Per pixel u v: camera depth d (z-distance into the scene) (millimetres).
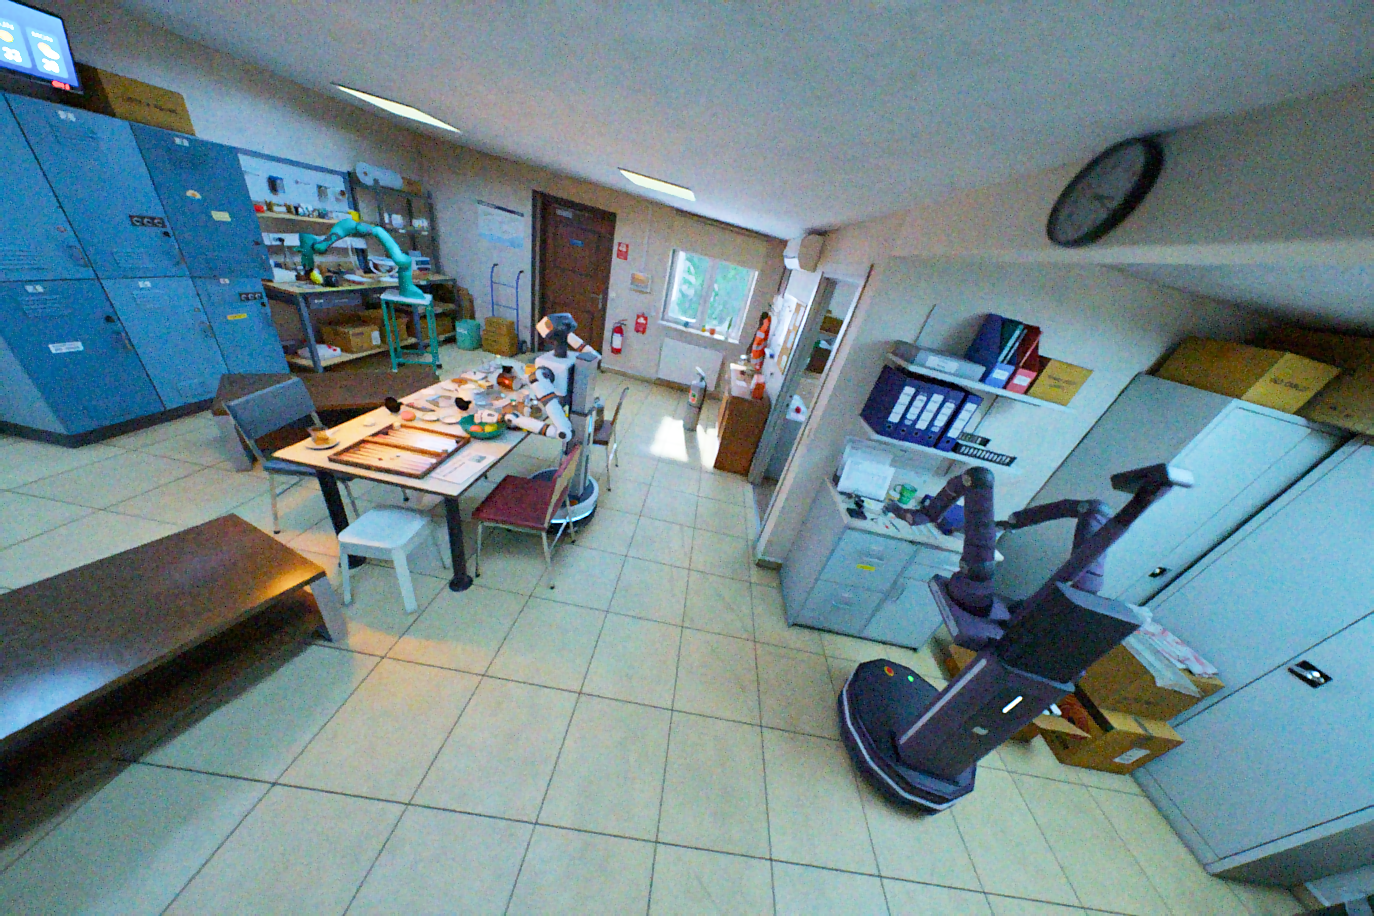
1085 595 1145
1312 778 1532
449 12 1040
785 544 2683
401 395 2810
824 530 2178
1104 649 1145
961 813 1697
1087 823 1792
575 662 1855
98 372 2209
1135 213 724
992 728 1373
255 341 2941
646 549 2649
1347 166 481
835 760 1760
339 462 1631
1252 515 1882
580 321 5534
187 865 1089
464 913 1135
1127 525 1119
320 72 2418
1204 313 1834
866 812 1611
